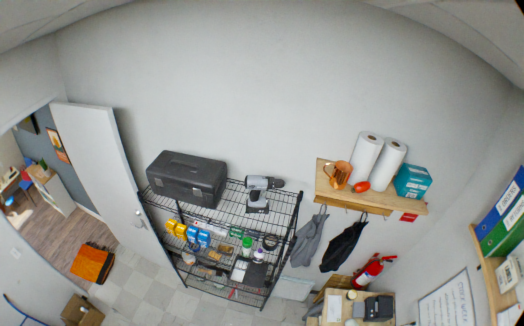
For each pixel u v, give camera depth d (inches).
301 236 53.59
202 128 44.27
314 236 49.98
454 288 25.16
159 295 76.02
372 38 25.26
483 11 4.84
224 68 35.17
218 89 37.96
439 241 37.65
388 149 29.38
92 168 53.68
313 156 41.12
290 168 44.38
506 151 19.51
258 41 30.85
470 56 19.02
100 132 41.67
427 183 29.47
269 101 36.87
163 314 69.20
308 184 45.62
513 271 8.99
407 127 31.55
